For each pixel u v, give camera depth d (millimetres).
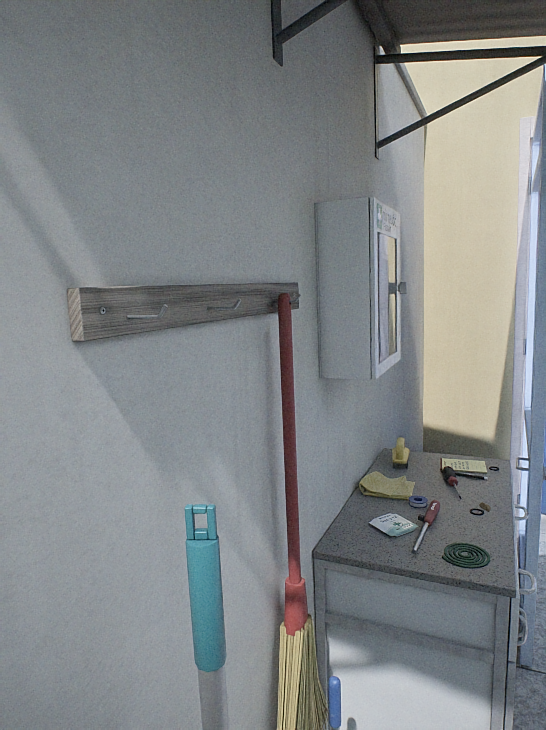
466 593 1061
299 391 1099
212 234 752
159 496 649
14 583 453
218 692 434
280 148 972
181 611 702
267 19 904
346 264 1143
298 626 976
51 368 486
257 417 910
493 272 2686
